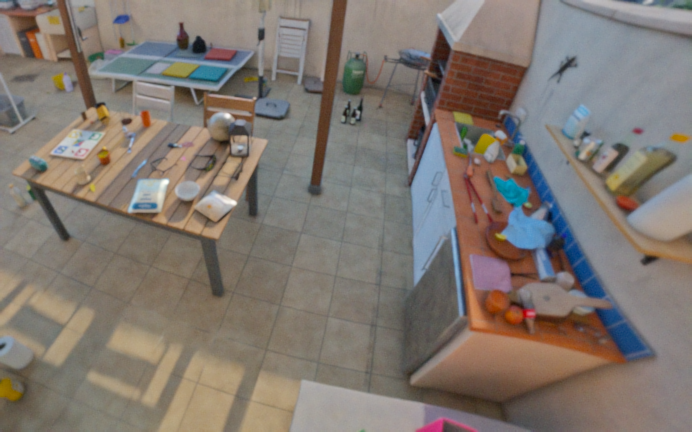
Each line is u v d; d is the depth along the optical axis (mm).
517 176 1926
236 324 2016
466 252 1455
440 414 1173
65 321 1881
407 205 2942
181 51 4767
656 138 1115
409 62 3689
